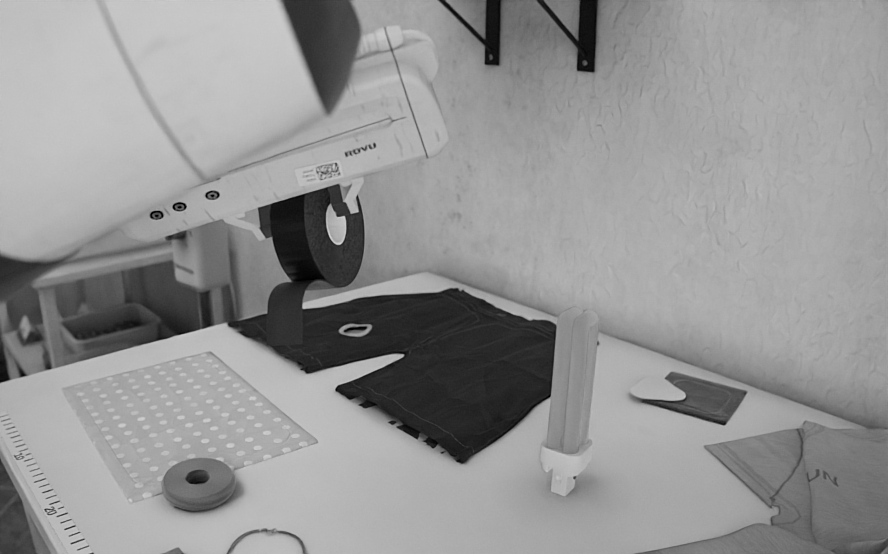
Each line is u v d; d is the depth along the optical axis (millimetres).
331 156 418
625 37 799
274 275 1498
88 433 641
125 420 668
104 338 1699
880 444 626
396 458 629
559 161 909
